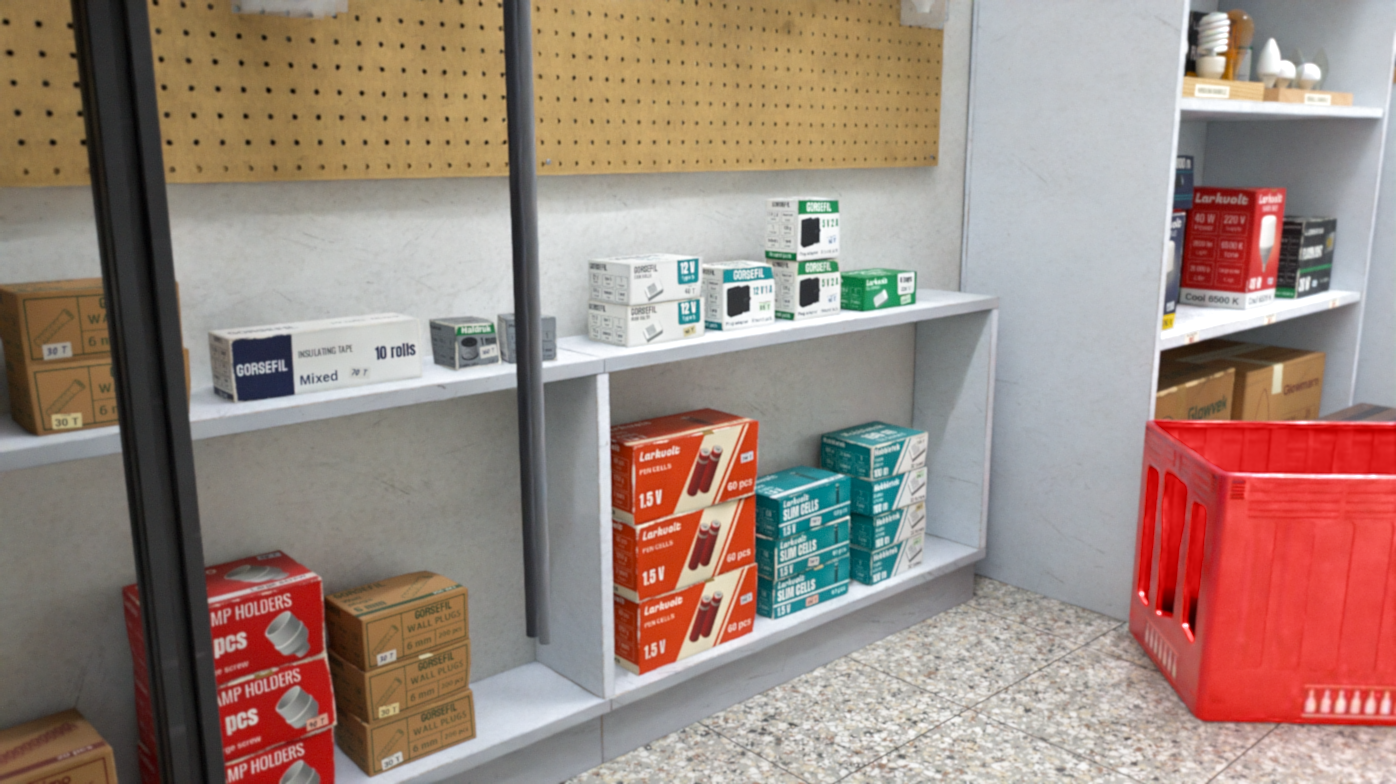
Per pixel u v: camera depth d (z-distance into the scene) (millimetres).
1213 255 2063
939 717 1520
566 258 1409
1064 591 1898
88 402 957
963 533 1891
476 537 1385
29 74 977
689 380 1580
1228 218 2034
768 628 1569
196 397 1086
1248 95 1902
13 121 975
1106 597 1840
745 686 1563
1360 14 2212
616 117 1399
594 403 1292
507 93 470
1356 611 1458
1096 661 1683
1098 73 1722
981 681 1622
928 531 1946
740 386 1649
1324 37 2265
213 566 1146
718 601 1499
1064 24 1752
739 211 1593
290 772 1125
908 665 1673
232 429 1014
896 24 1719
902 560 1763
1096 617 1841
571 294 1423
